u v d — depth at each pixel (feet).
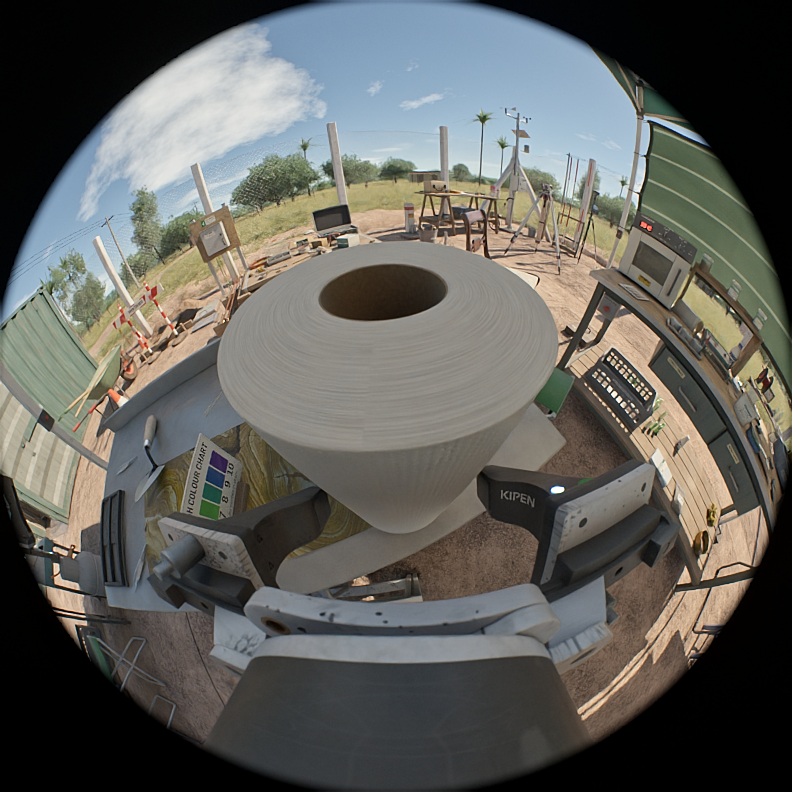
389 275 0.278
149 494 0.755
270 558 0.227
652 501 2.251
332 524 0.744
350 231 5.399
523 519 0.262
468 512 0.745
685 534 1.153
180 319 7.833
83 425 4.090
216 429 1.025
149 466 0.871
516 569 2.318
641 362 4.425
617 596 1.491
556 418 3.700
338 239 4.650
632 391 3.028
